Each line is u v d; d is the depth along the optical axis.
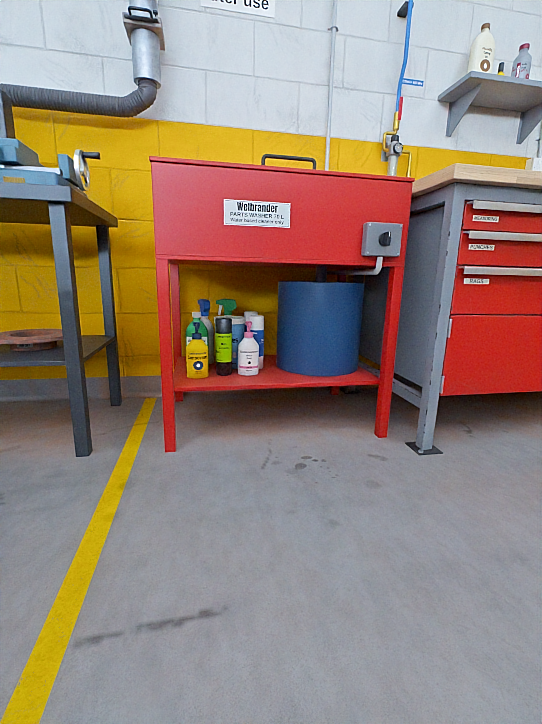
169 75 1.458
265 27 1.484
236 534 0.820
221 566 0.729
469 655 0.568
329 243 1.134
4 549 0.760
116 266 1.579
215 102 1.510
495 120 1.756
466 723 0.480
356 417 1.524
